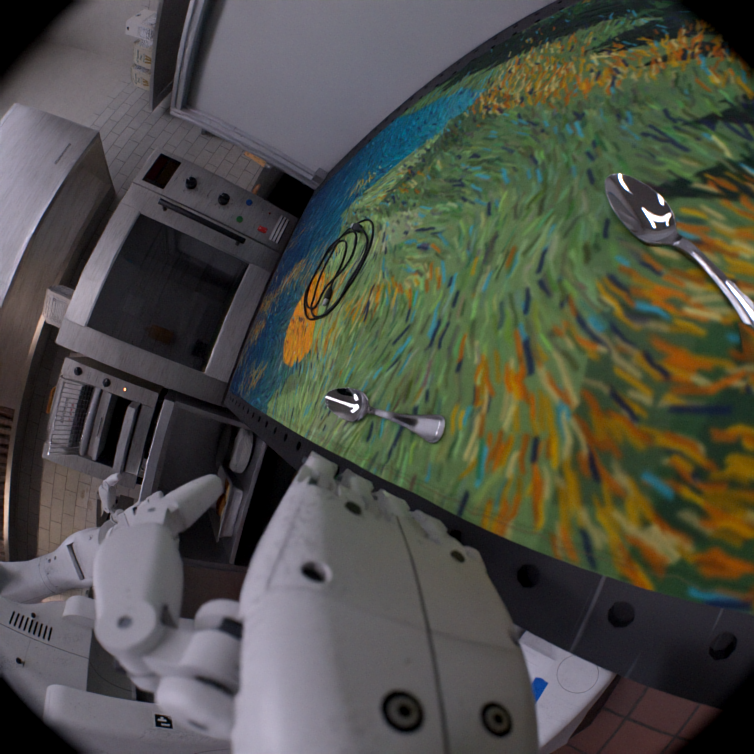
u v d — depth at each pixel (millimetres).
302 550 63
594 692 247
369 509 108
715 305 97
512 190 234
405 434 242
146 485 883
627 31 149
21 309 923
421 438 227
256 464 1157
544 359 170
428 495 203
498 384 190
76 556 358
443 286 267
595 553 112
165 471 1508
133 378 1190
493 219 243
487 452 180
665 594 80
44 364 1119
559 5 254
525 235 207
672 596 77
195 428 1604
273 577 55
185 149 1432
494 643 58
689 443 95
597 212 164
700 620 62
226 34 466
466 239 263
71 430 880
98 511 1043
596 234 161
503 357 193
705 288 102
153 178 850
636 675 69
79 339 769
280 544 65
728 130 85
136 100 1184
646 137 137
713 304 98
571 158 190
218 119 780
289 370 505
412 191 385
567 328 163
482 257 239
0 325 833
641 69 139
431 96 492
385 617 54
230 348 1069
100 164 966
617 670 77
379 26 433
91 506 1262
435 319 261
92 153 879
